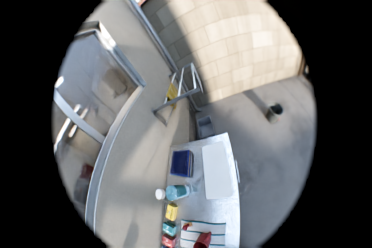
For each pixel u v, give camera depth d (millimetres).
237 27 654
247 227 349
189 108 1673
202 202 349
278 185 398
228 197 297
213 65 1268
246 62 1063
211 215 277
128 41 429
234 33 748
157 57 884
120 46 357
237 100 1542
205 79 1511
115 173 248
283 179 379
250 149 936
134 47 502
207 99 1894
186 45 1043
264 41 614
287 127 611
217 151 479
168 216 334
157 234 253
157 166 522
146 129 526
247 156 916
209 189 370
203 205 335
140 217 246
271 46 600
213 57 1153
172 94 732
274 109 839
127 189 269
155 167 502
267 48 676
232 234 153
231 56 1067
